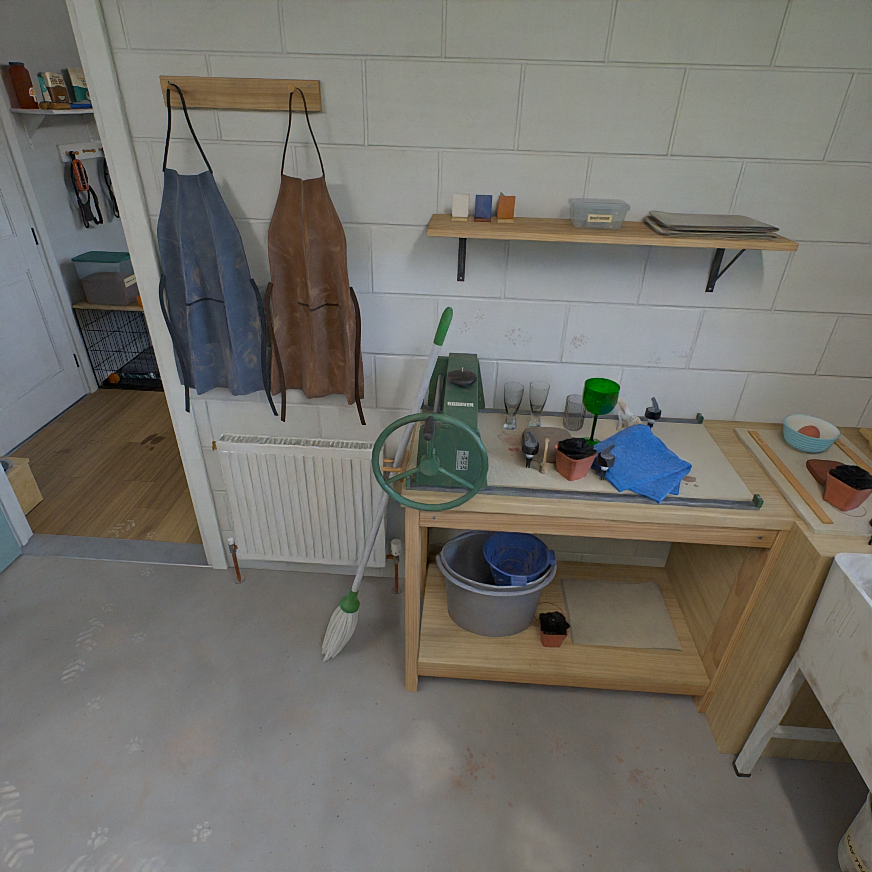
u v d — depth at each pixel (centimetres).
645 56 136.9
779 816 159.2
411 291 170.9
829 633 127.9
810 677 134.9
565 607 202.3
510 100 143.5
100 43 141.2
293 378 185.1
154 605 218.6
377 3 134.9
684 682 178.6
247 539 215.2
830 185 148.9
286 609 218.6
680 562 206.4
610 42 135.9
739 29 133.1
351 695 187.9
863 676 116.7
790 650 148.6
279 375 177.5
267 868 145.3
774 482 155.2
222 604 219.9
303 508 205.4
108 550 243.5
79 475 290.8
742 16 131.8
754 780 167.6
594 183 152.2
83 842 149.2
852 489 138.2
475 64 140.0
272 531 211.5
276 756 170.0
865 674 116.1
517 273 166.1
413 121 147.3
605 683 181.6
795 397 181.0
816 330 169.3
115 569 234.5
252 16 137.8
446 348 179.9
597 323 172.4
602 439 171.1
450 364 168.9
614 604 204.0
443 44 138.3
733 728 167.6
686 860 149.3
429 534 221.1
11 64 284.9
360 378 181.0
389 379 186.9
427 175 153.8
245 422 199.3
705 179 150.0
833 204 151.2
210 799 159.1
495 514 148.3
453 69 140.8
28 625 208.9
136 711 181.1
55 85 316.4
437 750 172.8
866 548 133.5
